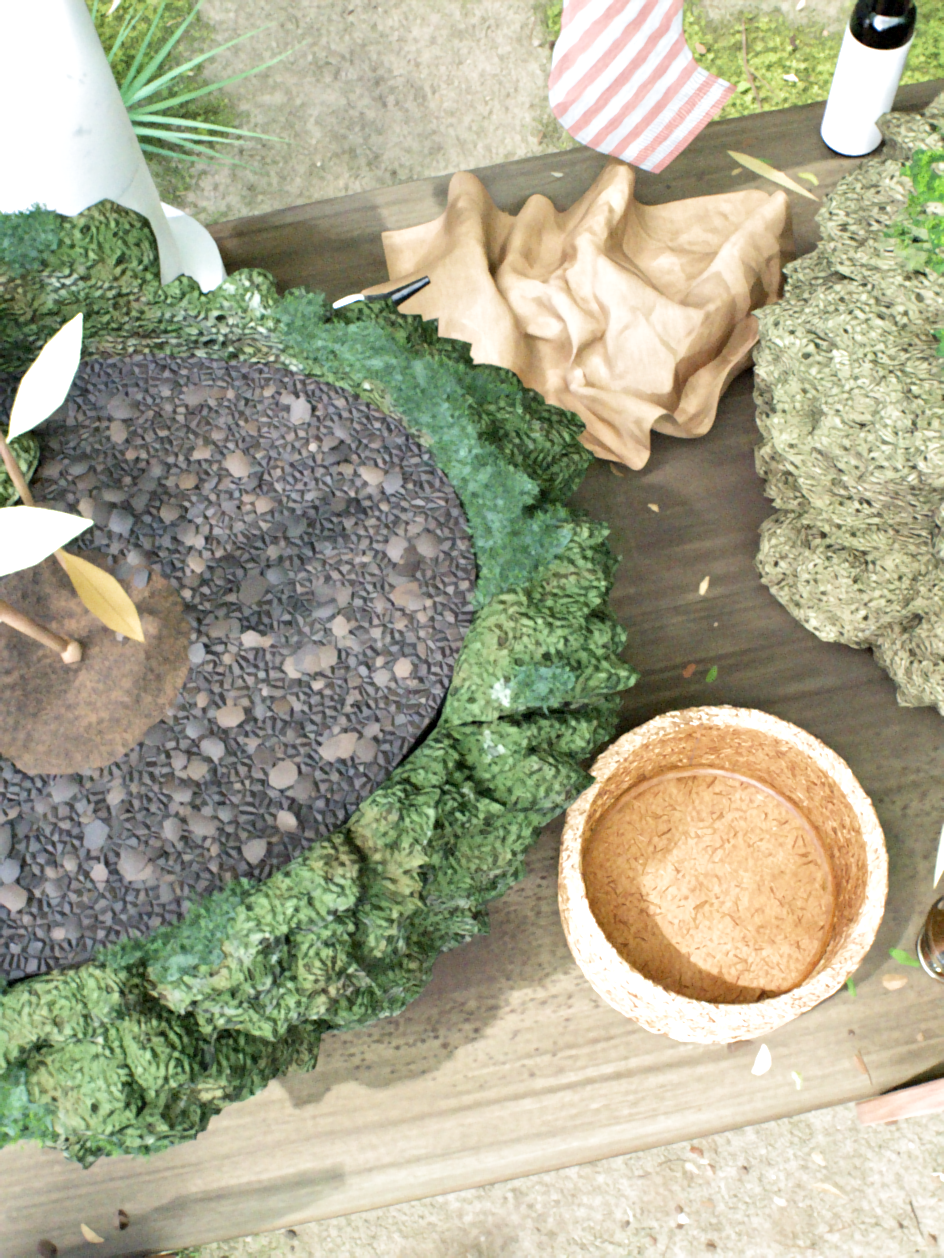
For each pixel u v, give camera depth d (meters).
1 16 0.571
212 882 0.479
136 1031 0.455
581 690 0.492
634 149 0.786
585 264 0.769
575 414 0.588
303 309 0.538
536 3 1.424
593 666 0.490
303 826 0.485
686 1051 0.655
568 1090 0.652
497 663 0.484
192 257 0.769
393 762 0.491
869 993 0.659
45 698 0.507
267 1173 0.647
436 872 0.524
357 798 0.487
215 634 0.514
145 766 0.497
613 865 0.683
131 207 0.678
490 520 0.511
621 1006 0.647
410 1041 0.667
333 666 0.508
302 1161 0.648
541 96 1.439
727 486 0.773
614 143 0.777
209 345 0.557
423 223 0.862
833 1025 0.654
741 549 0.757
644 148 0.788
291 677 0.508
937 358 0.560
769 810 0.688
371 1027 0.671
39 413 0.403
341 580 0.519
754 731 0.638
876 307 0.588
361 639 0.511
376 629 0.512
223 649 0.513
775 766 0.666
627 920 0.671
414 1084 0.659
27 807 0.496
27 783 0.499
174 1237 0.639
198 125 1.357
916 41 1.370
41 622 0.519
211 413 0.554
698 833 0.686
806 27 1.387
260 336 0.547
